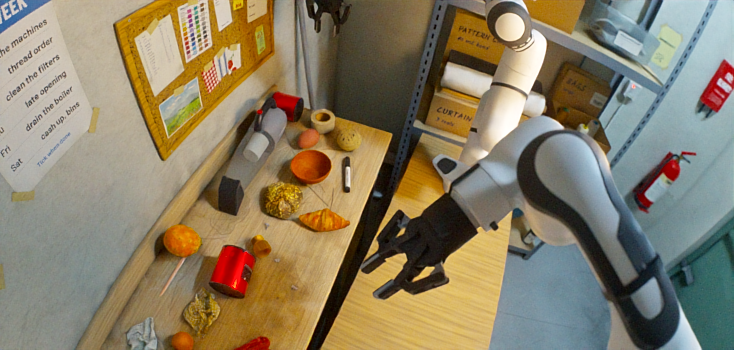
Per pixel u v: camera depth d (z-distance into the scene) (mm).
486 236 1033
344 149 1034
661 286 194
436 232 409
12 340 268
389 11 1496
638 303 201
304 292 725
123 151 545
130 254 625
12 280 288
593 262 240
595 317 1576
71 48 346
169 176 725
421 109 1513
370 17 1549
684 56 744
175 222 770
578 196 258
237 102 951
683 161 1391
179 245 666
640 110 1340
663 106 1257
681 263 1444
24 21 238
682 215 1501
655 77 914
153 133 610
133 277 625
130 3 434
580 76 1243
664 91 869
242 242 787
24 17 235
